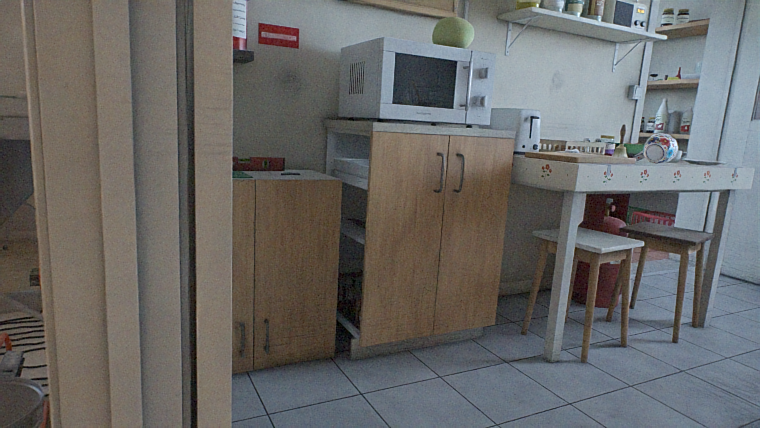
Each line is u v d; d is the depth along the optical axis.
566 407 1.580
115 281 0.518
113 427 0.546
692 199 3.493
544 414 1.533
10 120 0.609
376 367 1.763
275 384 1.611
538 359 1.903
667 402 1.648
